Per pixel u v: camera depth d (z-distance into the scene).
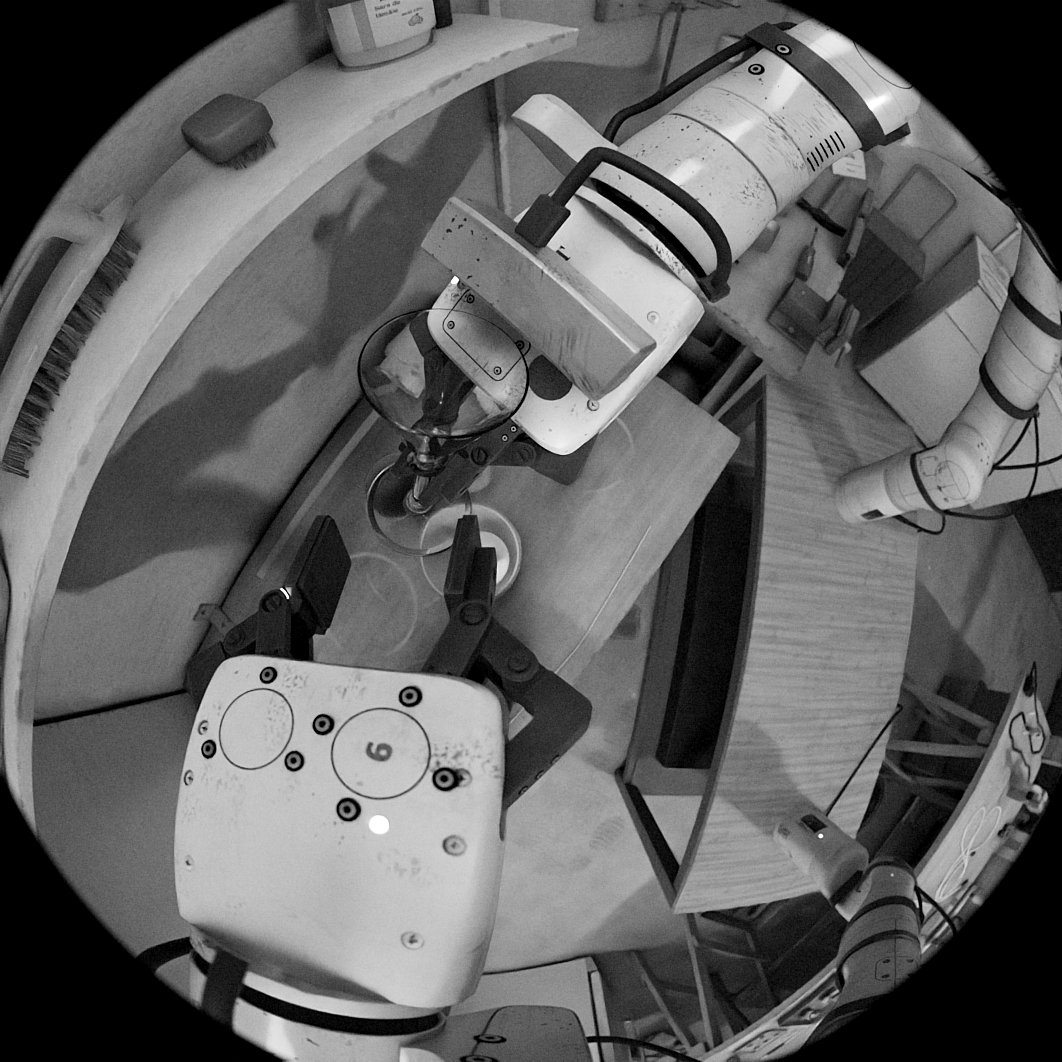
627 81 0.466
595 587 0.565
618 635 1.391
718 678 1.129
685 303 0.165
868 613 0.665
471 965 0.073
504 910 1.266
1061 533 1.100
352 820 0.089
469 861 0.087
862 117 0.089
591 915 1.261
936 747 0.802
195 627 0.535
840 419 0.707
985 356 0.292
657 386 0.596
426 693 0.119
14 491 0.124
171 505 0.380
